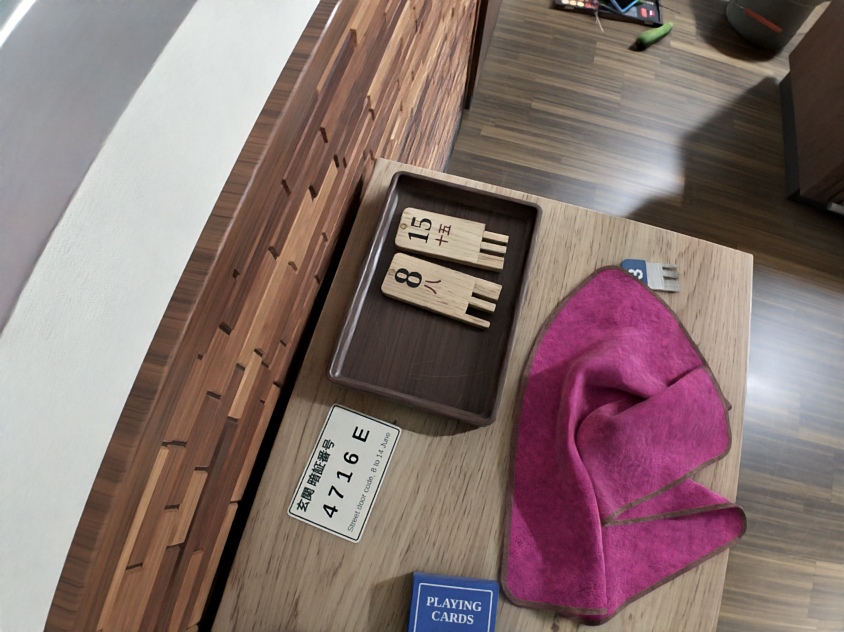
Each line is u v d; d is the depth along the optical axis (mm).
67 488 193
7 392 151
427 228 463
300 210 367
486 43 1389
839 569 1082
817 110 1318
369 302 448
